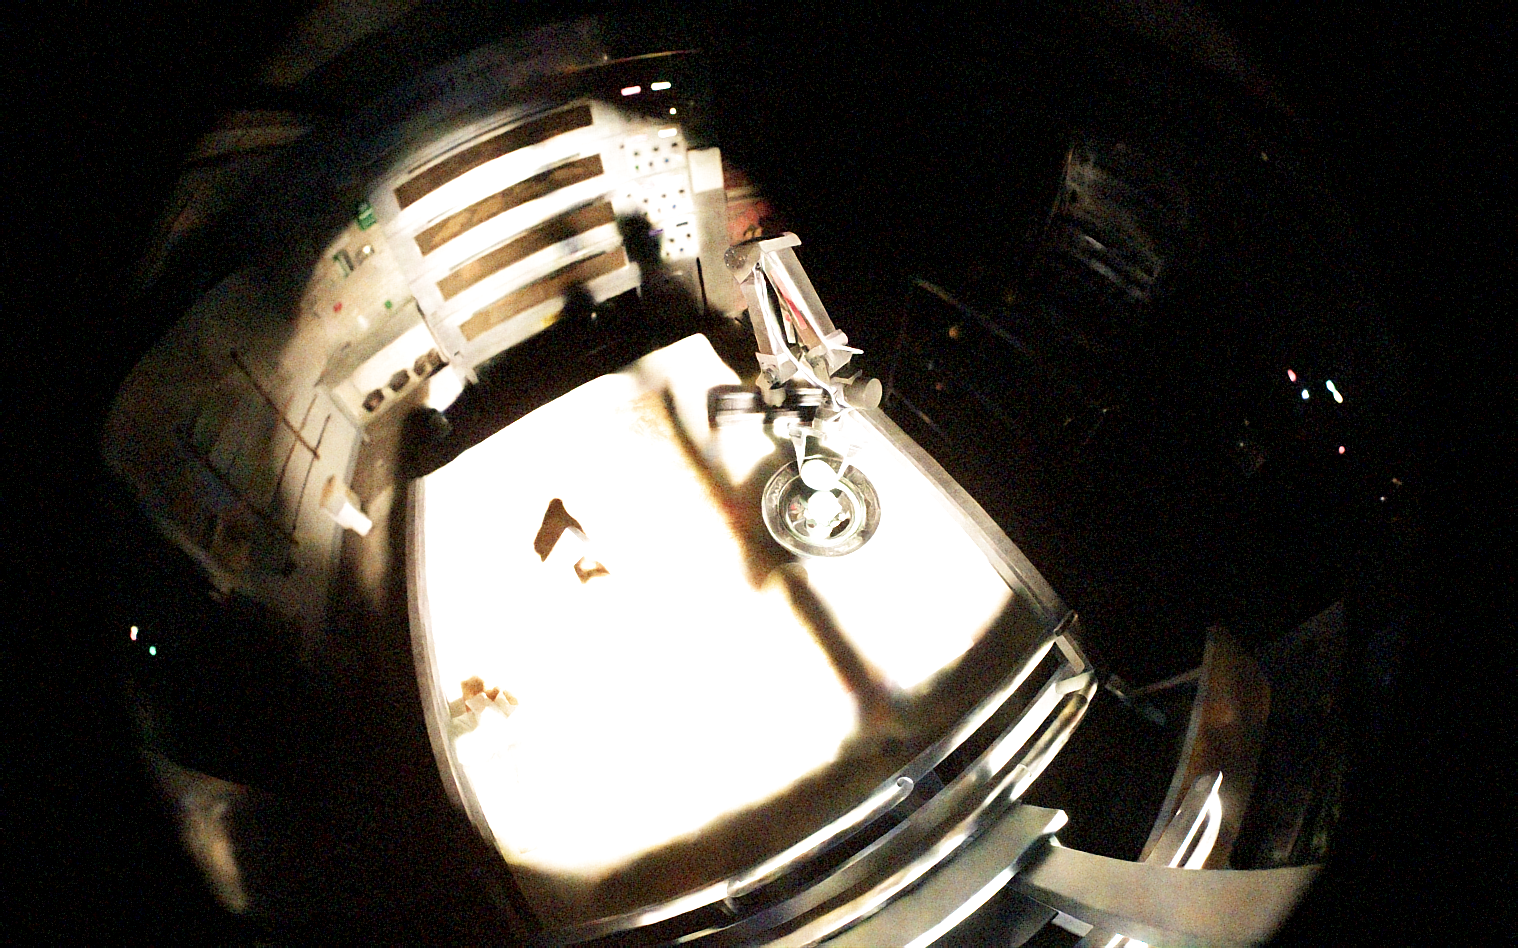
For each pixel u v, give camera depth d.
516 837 0.453
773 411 0.917
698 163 1.787
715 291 2.641
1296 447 1.192
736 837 0.483
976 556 0.730
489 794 0.496
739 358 1.103
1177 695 1.089
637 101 1.289
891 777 0.519
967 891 0.304
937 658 0.627
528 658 0.656
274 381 1.262
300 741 1.000
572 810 0.499
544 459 0.934
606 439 0.955
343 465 2.180
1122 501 1.765
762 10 1.093
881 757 0.545
